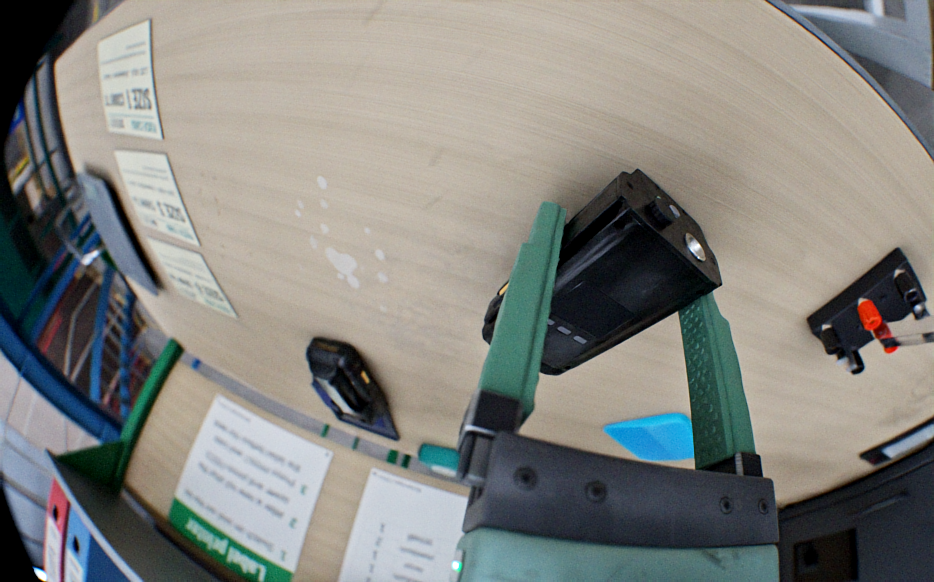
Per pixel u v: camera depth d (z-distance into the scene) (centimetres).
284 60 10.7
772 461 39.5
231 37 8.8
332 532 44.1
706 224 15.8
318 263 21.8
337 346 29.2
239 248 21.6
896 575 27.9
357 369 30.2
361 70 11.6
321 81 11.8
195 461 38.8
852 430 31.1
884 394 24.7
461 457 7.1
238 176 16.1
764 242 15.8
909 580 24.7
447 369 30.3
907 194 11.2
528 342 9.7
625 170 14.5
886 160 10.5
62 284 66.2
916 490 32.7
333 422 53.8
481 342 26.2
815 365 22.8
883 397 25.2
